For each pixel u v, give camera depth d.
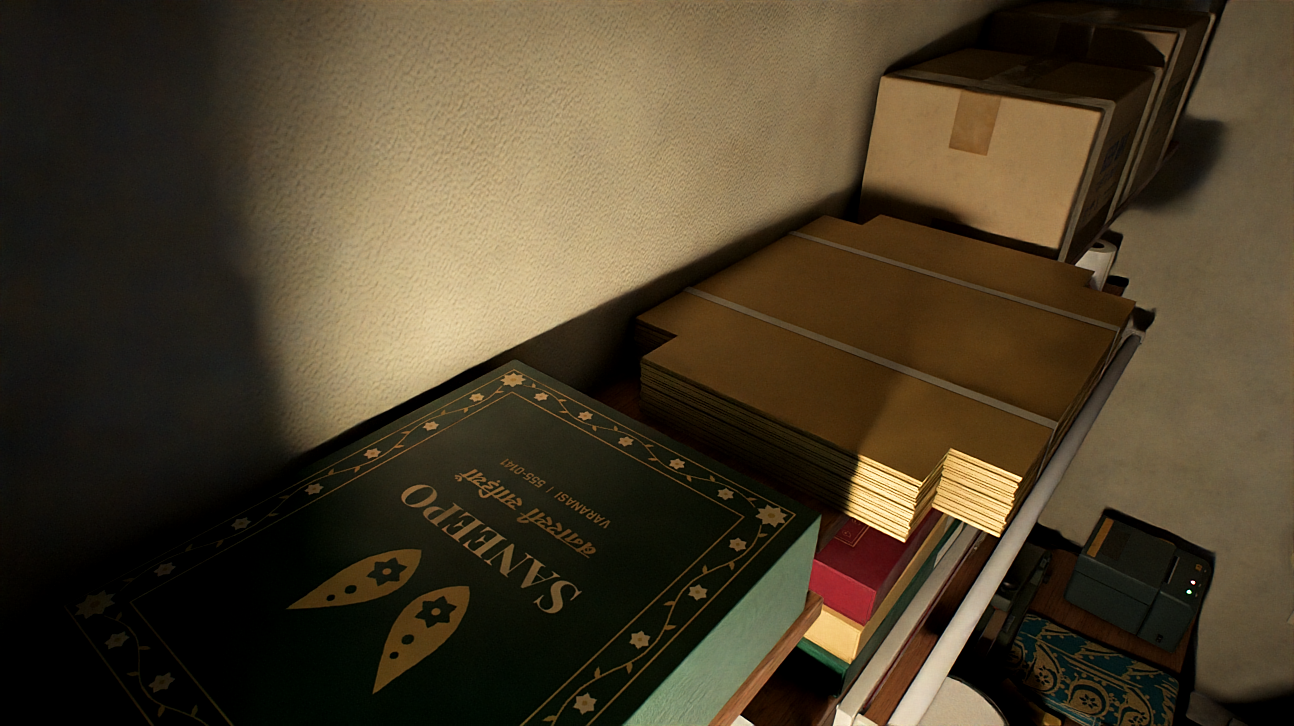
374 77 0.472
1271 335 1.742
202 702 0.365
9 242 0.360
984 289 0.836
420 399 0.592
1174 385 1.906
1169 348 1.882
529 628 0.407
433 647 0.395
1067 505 2.202
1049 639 1.818
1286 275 1.683
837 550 0.799
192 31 0.388
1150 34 1.119
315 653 0.390
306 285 0.485
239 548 0.449
